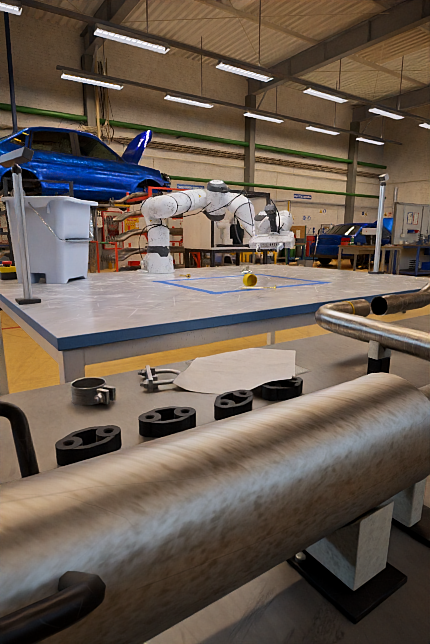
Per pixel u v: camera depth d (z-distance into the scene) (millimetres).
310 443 257
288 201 15982
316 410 285
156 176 8410
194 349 3839
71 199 1549
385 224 15362
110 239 5593
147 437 535
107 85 10629
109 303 1166
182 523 198
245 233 5543
